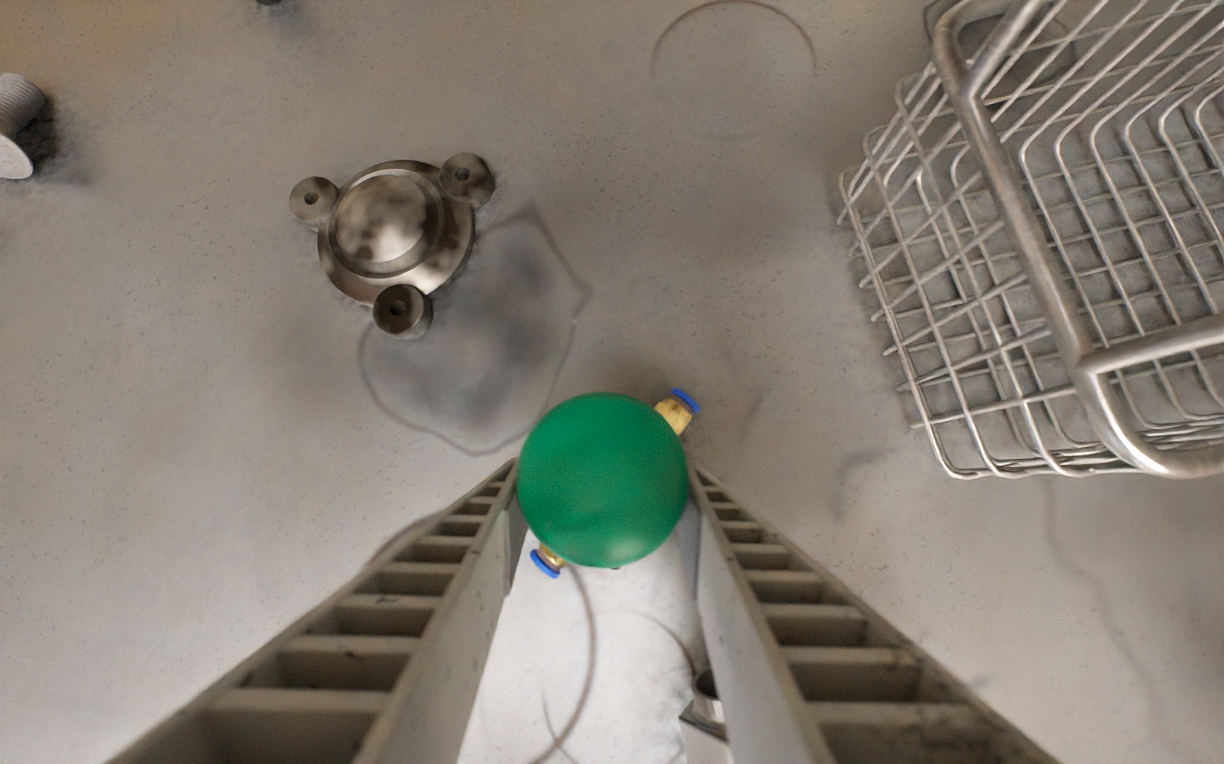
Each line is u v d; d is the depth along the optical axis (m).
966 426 0.191
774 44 0.231
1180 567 0.176
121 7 0.265
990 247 0.204
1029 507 0.183
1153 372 0.187
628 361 0.205
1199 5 0.148
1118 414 0.105
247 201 0.234
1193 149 0.206
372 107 0.240
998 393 0.192
